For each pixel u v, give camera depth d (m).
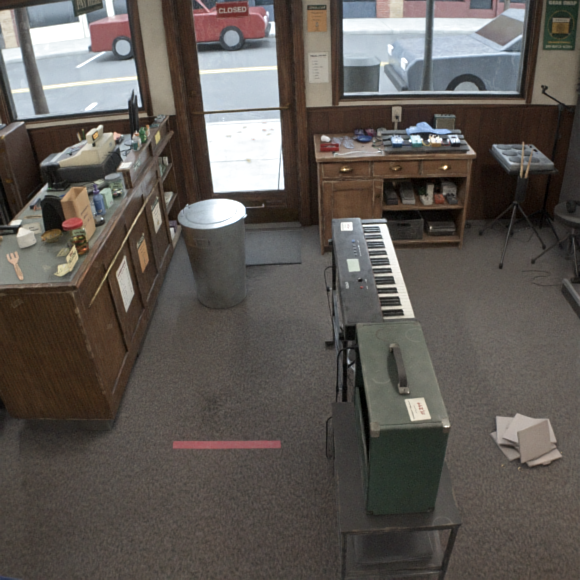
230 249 3.474
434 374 1.753
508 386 2.949
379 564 1.989
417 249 4.270
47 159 4.013
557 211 3.672
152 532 2.279
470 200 4.567
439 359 3.174
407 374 1.760
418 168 3.866
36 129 4.179
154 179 3.750
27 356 2.511
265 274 4.050
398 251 4.255
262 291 3.861
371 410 1.635
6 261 2.501
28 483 2.498
